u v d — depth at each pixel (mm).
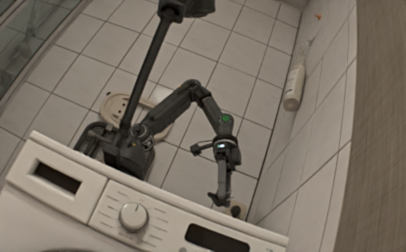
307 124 1032
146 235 652
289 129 1249
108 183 690
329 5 1310
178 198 702
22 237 598
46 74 1482
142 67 826
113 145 888
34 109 1383
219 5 1936
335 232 554
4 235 589
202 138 1478
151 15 1790
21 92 1409
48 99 1421
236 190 1391
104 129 1378
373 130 496
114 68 1570
